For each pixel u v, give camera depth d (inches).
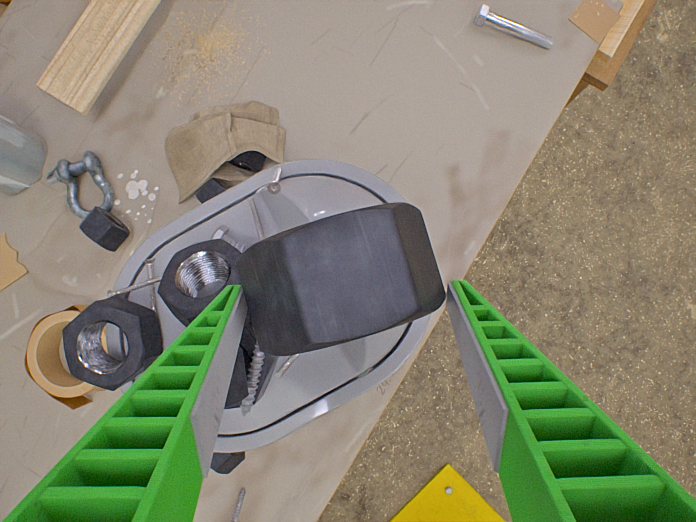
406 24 26.26
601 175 58.85
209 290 13.73
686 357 57.13
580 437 3.90
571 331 57.74
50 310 25.81
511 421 3.87
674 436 56.57
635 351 57.36
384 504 57.06
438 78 26.01
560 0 26.11
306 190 12.29
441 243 25.43
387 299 5.05
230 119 24.34
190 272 12.43
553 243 58.48
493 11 26.17
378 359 12.98
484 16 25.21
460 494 56.39
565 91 25.77
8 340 25.77
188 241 13.84
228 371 5.10
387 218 5.11
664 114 59.12
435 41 26.15
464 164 25.67
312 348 5.08
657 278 57.84
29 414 25.47
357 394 13.42
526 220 58.76
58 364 25.30
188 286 12.51
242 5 26.61
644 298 57.73
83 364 12.44
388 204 5.29
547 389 4.12
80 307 24.20
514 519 3.83
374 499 57.13
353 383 13.44
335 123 26.02
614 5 26.00
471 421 57.40
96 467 3.55
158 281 13.45
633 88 59.44
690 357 57.11
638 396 57.00
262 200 13.78
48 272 25.95
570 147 59.19
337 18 26.40
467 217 25.48
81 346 12.53
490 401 4.30
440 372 57.88
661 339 57.36
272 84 26.26
